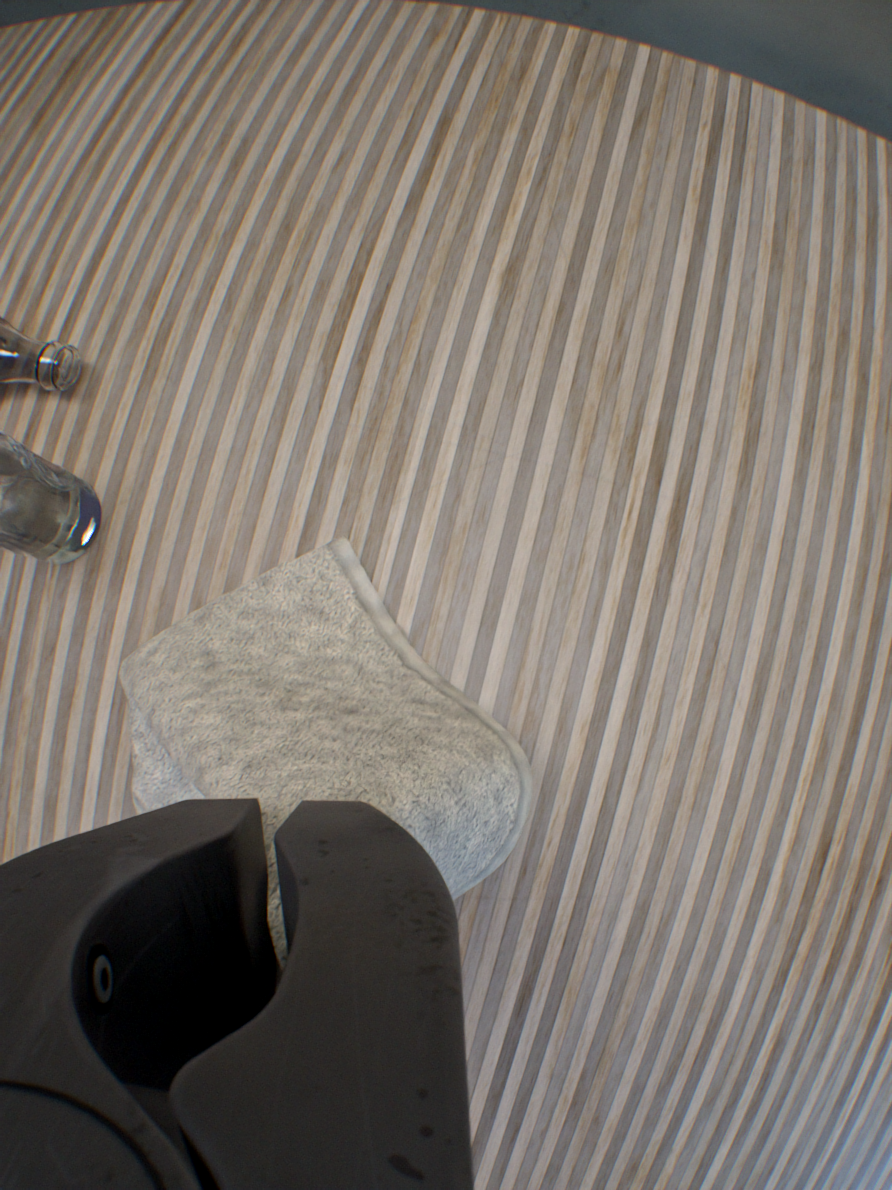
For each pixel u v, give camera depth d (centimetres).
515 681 29.7
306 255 27.2
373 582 29.0
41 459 23.1
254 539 28.6
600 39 25.9
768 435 29.0
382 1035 5.4
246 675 24.0
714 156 27.1
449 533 28.9
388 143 26.5
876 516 29.5
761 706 30.3
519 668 29.6
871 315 28.4
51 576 28.3
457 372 28.2
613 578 29.4
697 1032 31.8
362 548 28.8
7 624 28.4
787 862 31.1
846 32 22.1
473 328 27.9
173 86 25.3
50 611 28.4
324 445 28.3
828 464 29.2
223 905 9.8
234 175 26.4
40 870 7.7
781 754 30.5
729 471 29.1
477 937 30.8
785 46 25.1
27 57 24.0
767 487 29.2
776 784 30.7
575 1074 31.8
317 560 28.0
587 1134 32.2
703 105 26.7
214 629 26.2
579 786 30.3
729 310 28.2
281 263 27.2
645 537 29.3
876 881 31.5
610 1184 32.7
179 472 28.1
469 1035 31.3
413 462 28.5
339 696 23.3
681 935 31.2
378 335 27.8
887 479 29.4
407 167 26.8
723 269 27.9
